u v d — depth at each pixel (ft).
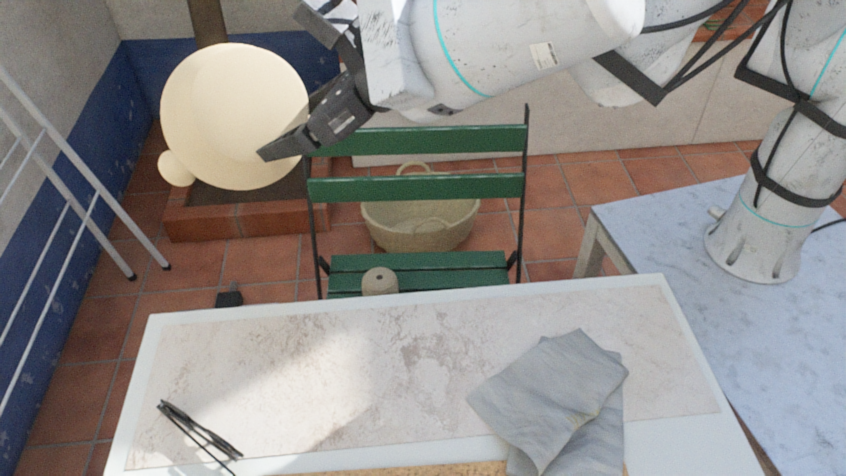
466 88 1.455
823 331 3.016
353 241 6.519
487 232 6.594
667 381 2.594
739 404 2.735
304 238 6.561
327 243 6.502
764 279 3.221
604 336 2.764
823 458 2.552
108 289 6.074
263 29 7.465
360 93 1.686
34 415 5.066
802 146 2.710
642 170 7.327
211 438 2.398
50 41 5.768
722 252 3.315
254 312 2.894
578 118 7.205
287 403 2.540
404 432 2.441
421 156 7.390
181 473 2.337
